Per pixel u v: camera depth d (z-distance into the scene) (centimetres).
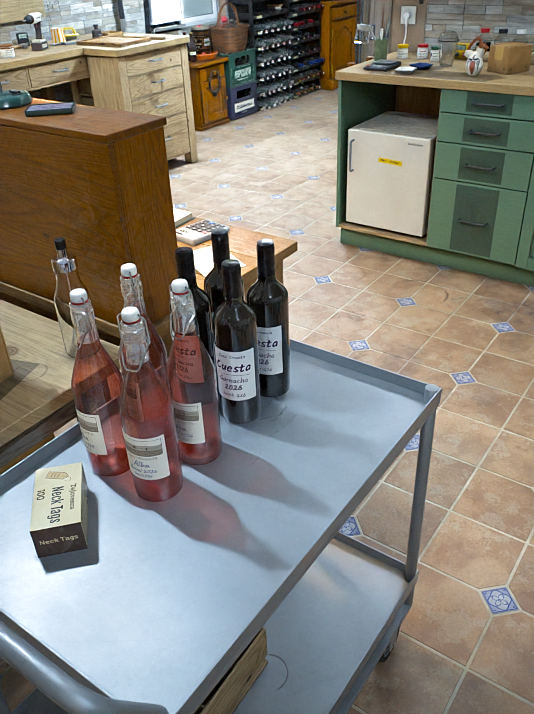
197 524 99.0
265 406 123.0
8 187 145.2
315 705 125.8
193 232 184.3
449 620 164.8
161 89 459.3
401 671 154.0
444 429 227.4
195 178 474.8
